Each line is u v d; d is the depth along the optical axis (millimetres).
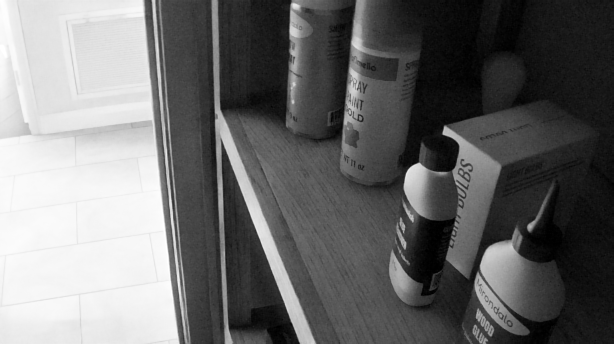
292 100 676
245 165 647
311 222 579
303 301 502
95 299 2297
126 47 3046
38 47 2904
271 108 744
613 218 606
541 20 733
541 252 346
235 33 683
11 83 3662
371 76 553
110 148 3099
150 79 844
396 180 636
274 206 596
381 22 519
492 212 482
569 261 552
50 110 3135
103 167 2966
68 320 2210
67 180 2876
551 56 729
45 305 2261
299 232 567
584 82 681
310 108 668
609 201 630
